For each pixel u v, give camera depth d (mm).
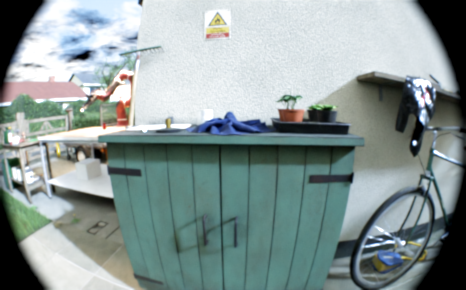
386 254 1025
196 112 1188
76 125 4954
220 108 1169
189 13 1097
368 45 995
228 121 784
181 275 852
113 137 744
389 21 930
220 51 1118
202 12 1088
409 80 787
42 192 2076
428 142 1019
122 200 819
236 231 732
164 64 1165
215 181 752
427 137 1016
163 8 1106
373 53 999
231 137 691
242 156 727
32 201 1738
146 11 1119
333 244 741
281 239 761
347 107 1081
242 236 777
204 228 745
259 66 1108
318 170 703
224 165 739
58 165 3534
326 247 747
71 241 1269
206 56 1131
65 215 1660
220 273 822
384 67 1002
